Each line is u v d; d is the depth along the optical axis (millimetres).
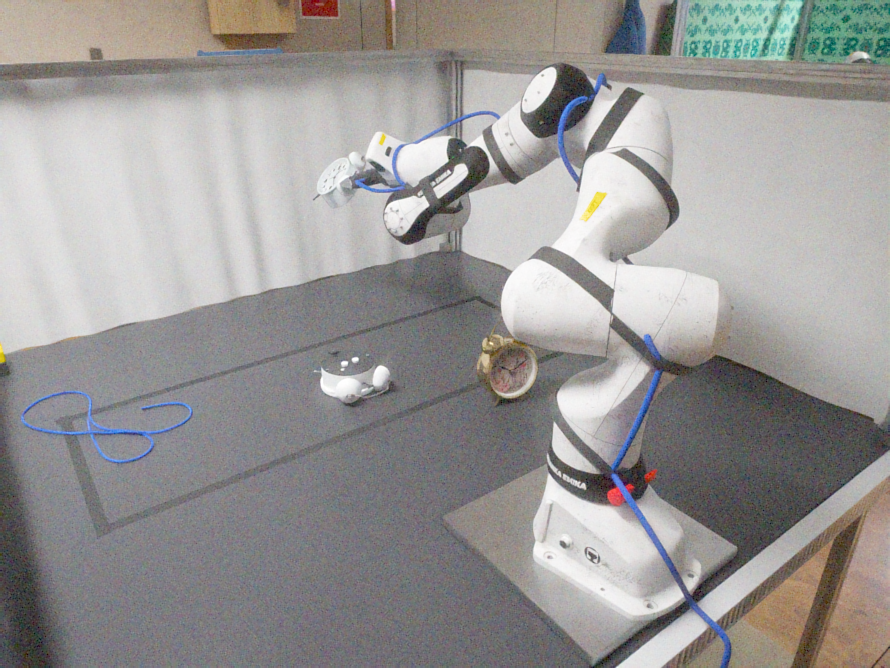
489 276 1853
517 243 1843
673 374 730
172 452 1104
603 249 745
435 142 1196
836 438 1125
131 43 1865
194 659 744
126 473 1053
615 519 788
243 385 1306
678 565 802
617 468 775
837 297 1170
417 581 845
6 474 1053
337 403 1242
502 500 959
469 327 1545
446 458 1083
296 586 839
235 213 1641
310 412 1214
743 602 830
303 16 2126
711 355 711
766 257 1268
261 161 1633
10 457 1094
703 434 1139
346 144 1753
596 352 742
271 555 888
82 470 1060
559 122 869
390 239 1936
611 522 788
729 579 848
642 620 767
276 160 1652
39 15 1719
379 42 2317
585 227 752
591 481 792
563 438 803
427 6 2141
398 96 1793
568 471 806
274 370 1361
